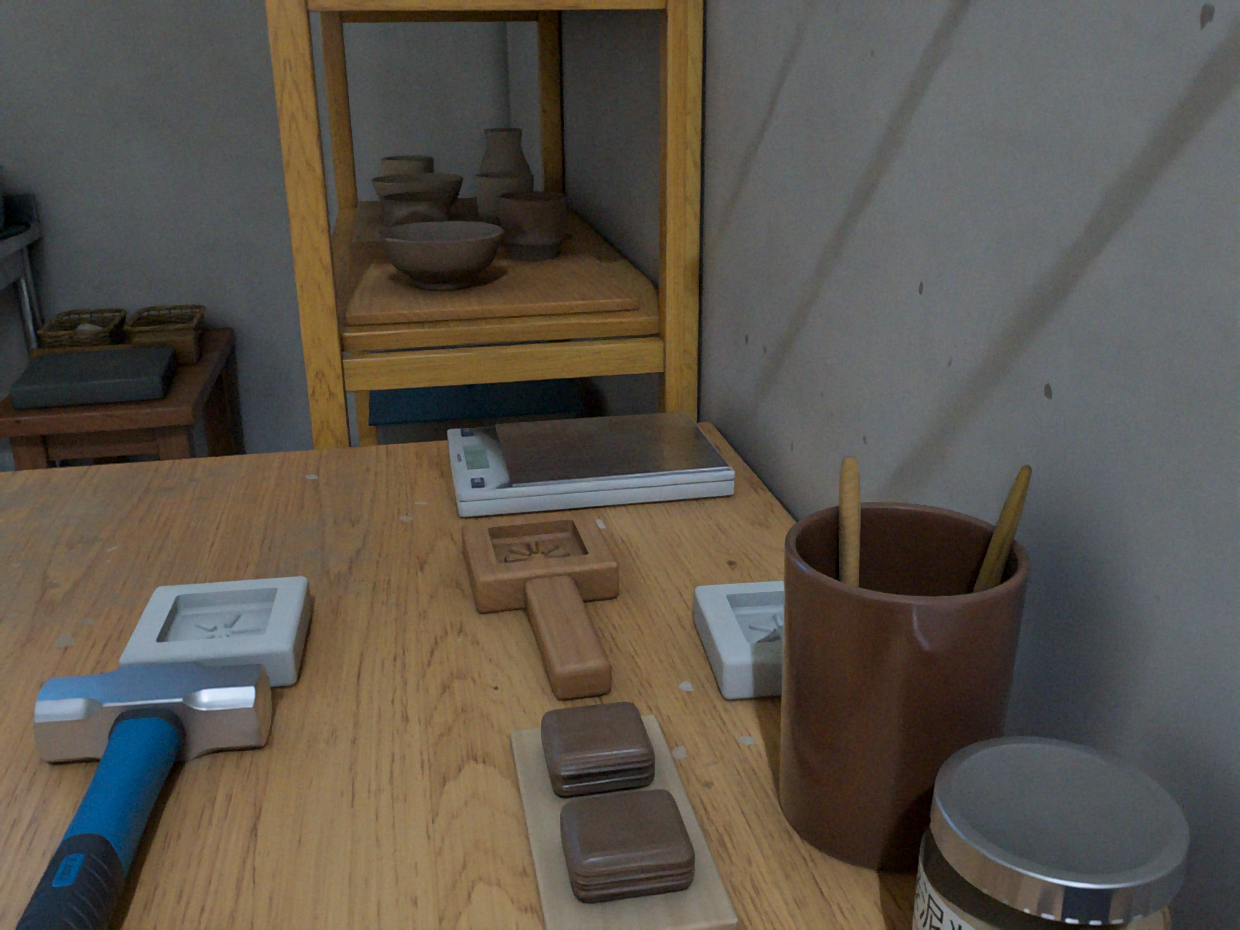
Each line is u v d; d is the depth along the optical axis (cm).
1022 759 41.1
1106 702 47.6
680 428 96.0
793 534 49.3
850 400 72.8
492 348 106.1
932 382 61.2
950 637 44.1
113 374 214.8
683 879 45.9
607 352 107.2
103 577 75.8
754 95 87.1
